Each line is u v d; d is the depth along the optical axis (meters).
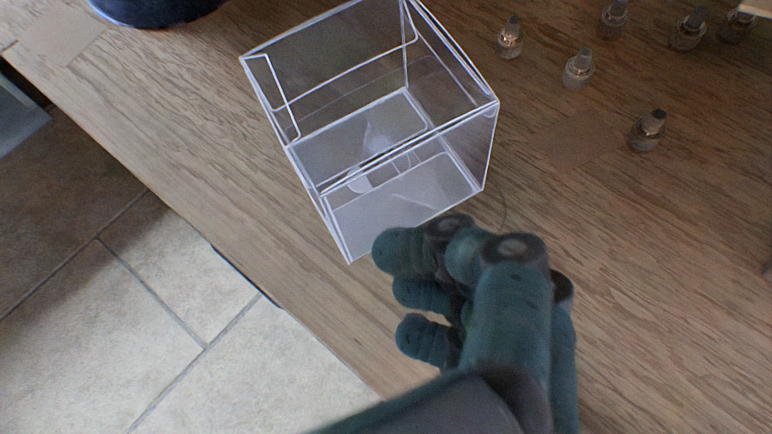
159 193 0.353
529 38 0.385
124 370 1.161
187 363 1.157
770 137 0.336
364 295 0.312
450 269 0.118
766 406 0.271
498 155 0.345
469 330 0.094
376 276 0.316
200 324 1.192
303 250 0.327
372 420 0.071
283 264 0.324
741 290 0.296
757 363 0.280
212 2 0.414
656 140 0.323
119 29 0.420
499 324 0.087
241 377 1.136
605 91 0.360
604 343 0.290
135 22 0.412
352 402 1.097
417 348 0.164
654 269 0.305
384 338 0.300
